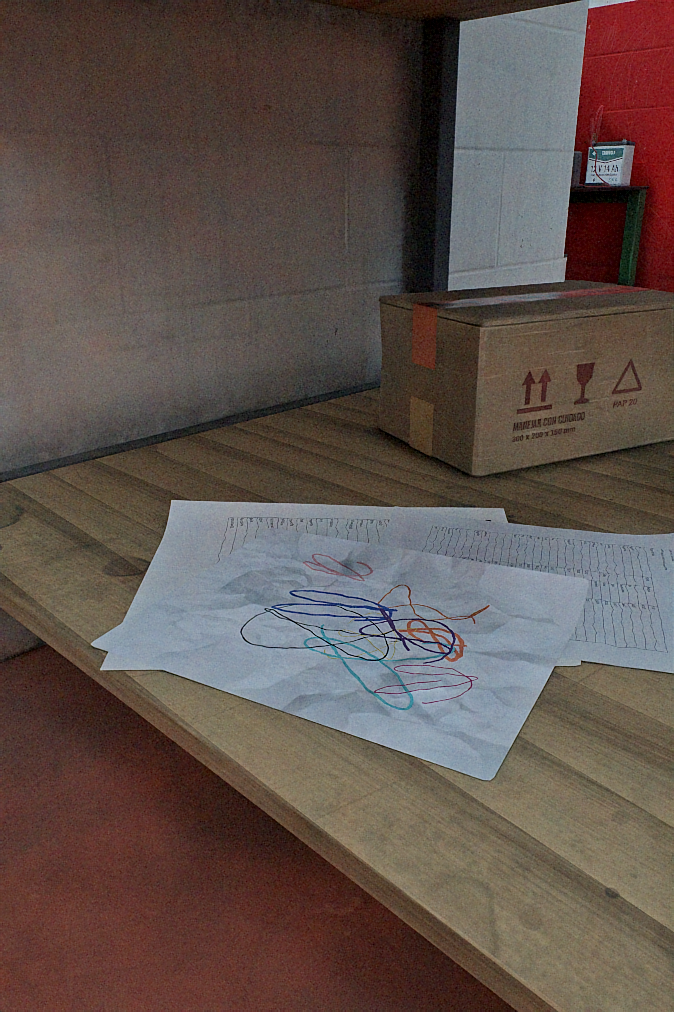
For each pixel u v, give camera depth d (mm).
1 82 853
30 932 655
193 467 884
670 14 3086
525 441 859
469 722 464
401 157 1290
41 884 699
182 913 670
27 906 679
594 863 370
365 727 460
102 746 866
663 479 838
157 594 610
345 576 634
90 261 969
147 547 691
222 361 1142
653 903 350
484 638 546
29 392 956
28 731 892
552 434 872
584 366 860
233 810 777
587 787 415
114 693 520
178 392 1103
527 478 844
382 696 487
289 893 687
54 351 965
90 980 616
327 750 443
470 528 718
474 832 387
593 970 321
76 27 892
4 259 899
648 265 3379
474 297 936
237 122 1063
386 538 701
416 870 366
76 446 1016
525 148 1511
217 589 616
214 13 1003
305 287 1217
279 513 740
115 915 669
